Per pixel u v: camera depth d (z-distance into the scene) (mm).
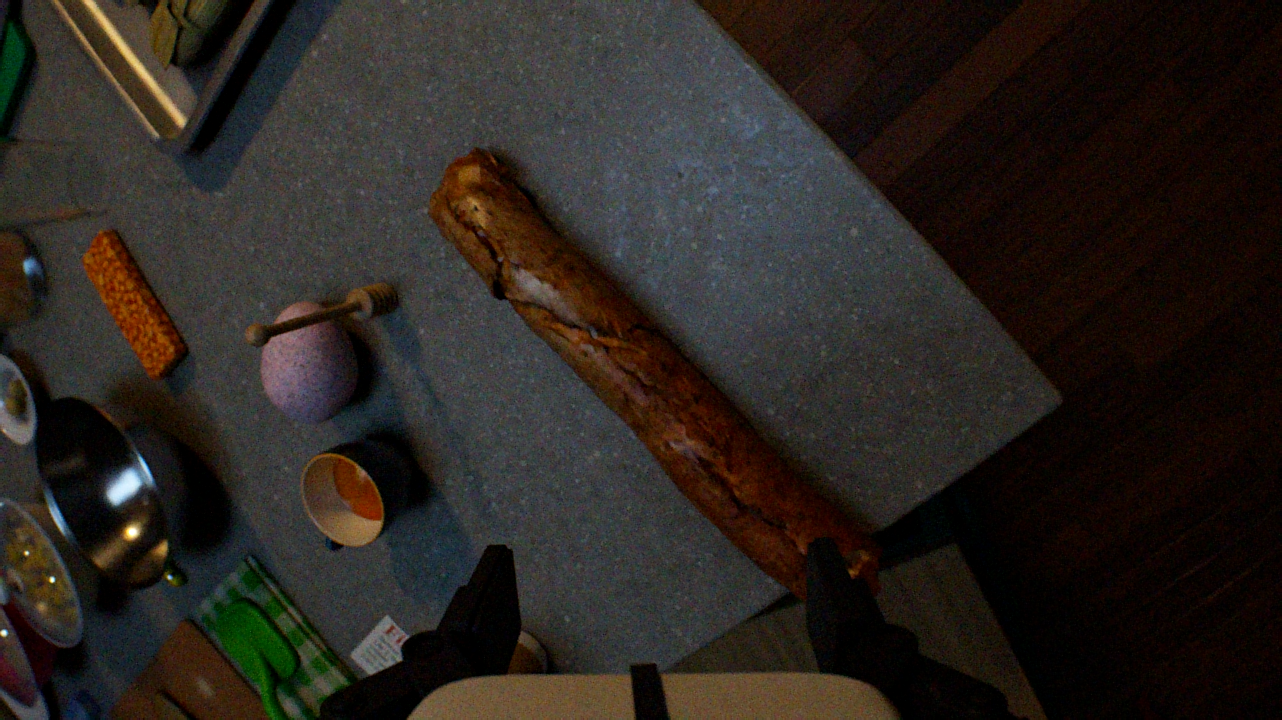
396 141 391
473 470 432
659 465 393
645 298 371
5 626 636
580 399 398
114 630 619
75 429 492
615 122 352
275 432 476
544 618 445
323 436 463
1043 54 1052
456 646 152
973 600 540
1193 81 989
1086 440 1177
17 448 597
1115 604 1228
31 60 464
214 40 410
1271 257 1011
